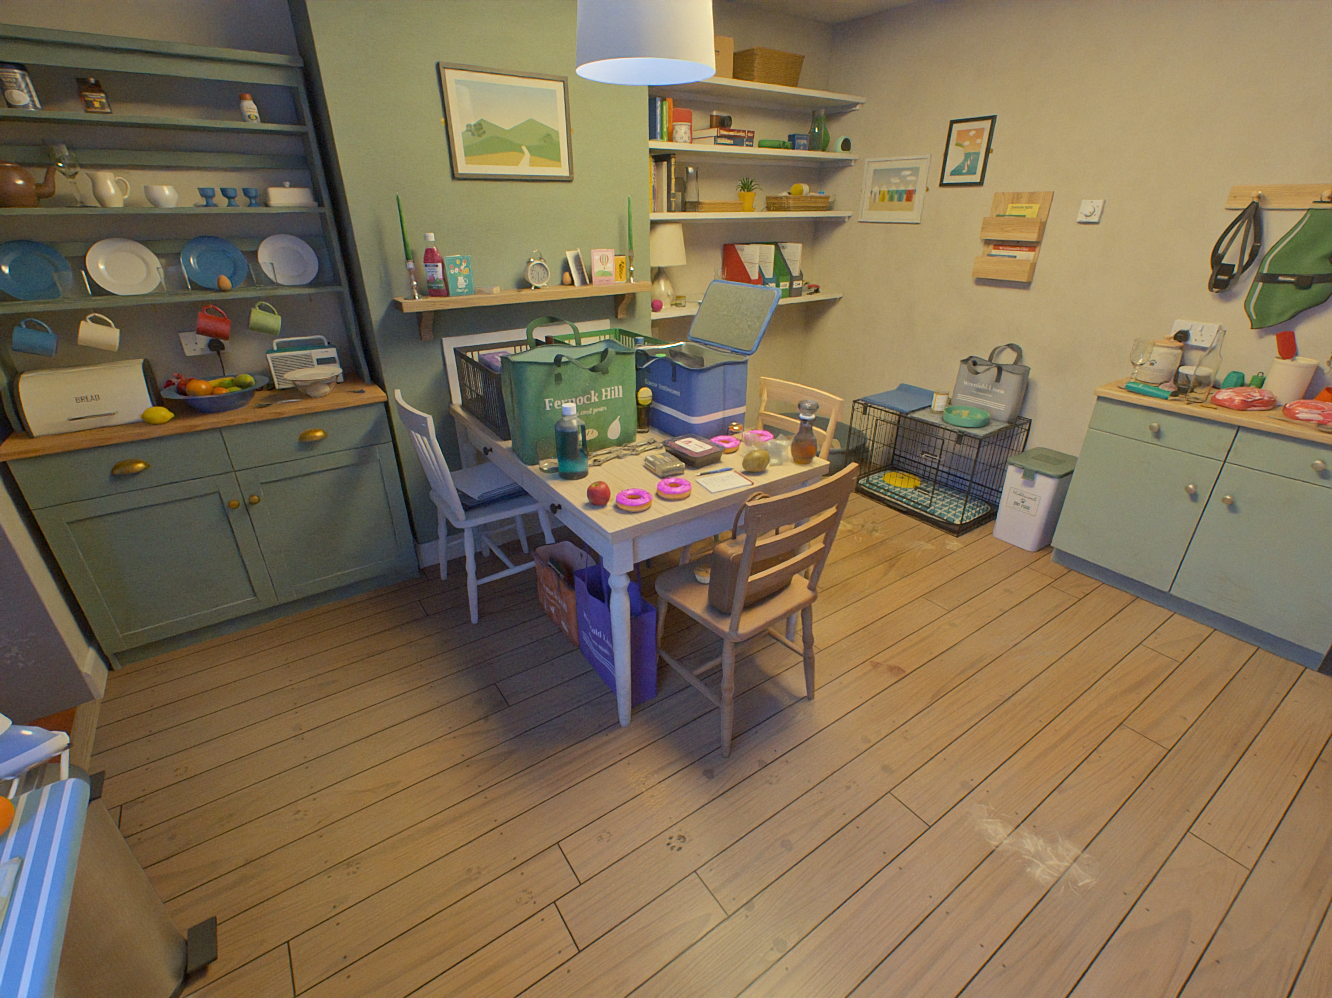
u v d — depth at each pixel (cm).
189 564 222.8
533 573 280.5
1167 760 185.8
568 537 310.9
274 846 161.2
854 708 205.1
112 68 185.3
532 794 175.4
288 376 229.2
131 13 197.1
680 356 236.5
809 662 201.1
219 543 225.9
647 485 187.3
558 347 210.5
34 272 201.2
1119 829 165.3
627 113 265.0
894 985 132.4
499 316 264.7
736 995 130.7
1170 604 253.4
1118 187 260.1
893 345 368.8
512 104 237.6
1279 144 219.0
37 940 61.5
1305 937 140.9
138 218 214.9
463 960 136.8
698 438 212.8
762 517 148.4
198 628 234.1
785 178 368.1
